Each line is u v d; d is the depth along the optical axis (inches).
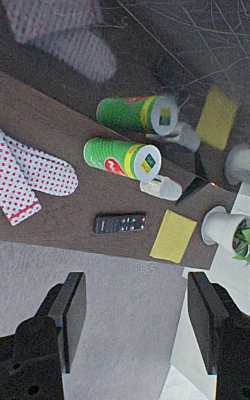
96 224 27.35
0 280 59.30
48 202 24.15
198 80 9.44
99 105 16.74
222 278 87.63
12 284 61.15
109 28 8.26
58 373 2.55
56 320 3.85
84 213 26.67
